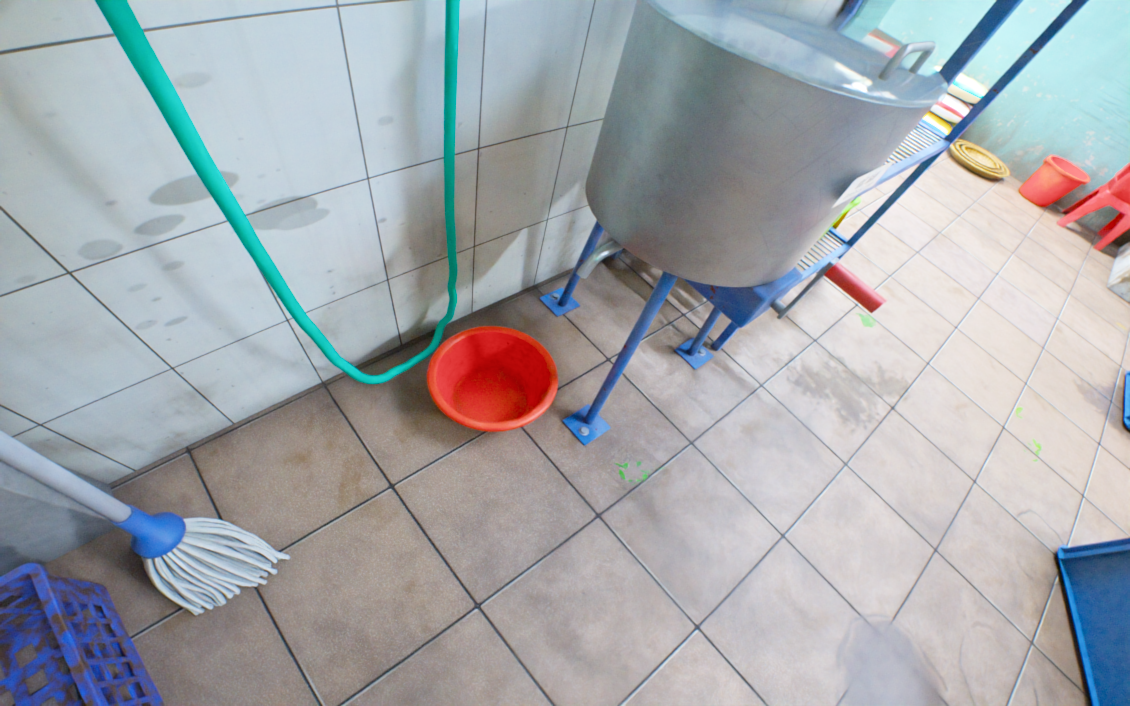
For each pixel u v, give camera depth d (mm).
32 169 403
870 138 447
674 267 640
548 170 923
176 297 618
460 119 693
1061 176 2132
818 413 1191
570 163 948
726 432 1110
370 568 815
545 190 970
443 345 973
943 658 881
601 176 642
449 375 1011
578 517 936
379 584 803
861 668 844
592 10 670
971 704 835
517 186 905
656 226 602
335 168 627
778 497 1034
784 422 1156
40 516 626
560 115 817
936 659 878
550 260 1221
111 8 238
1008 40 2165
